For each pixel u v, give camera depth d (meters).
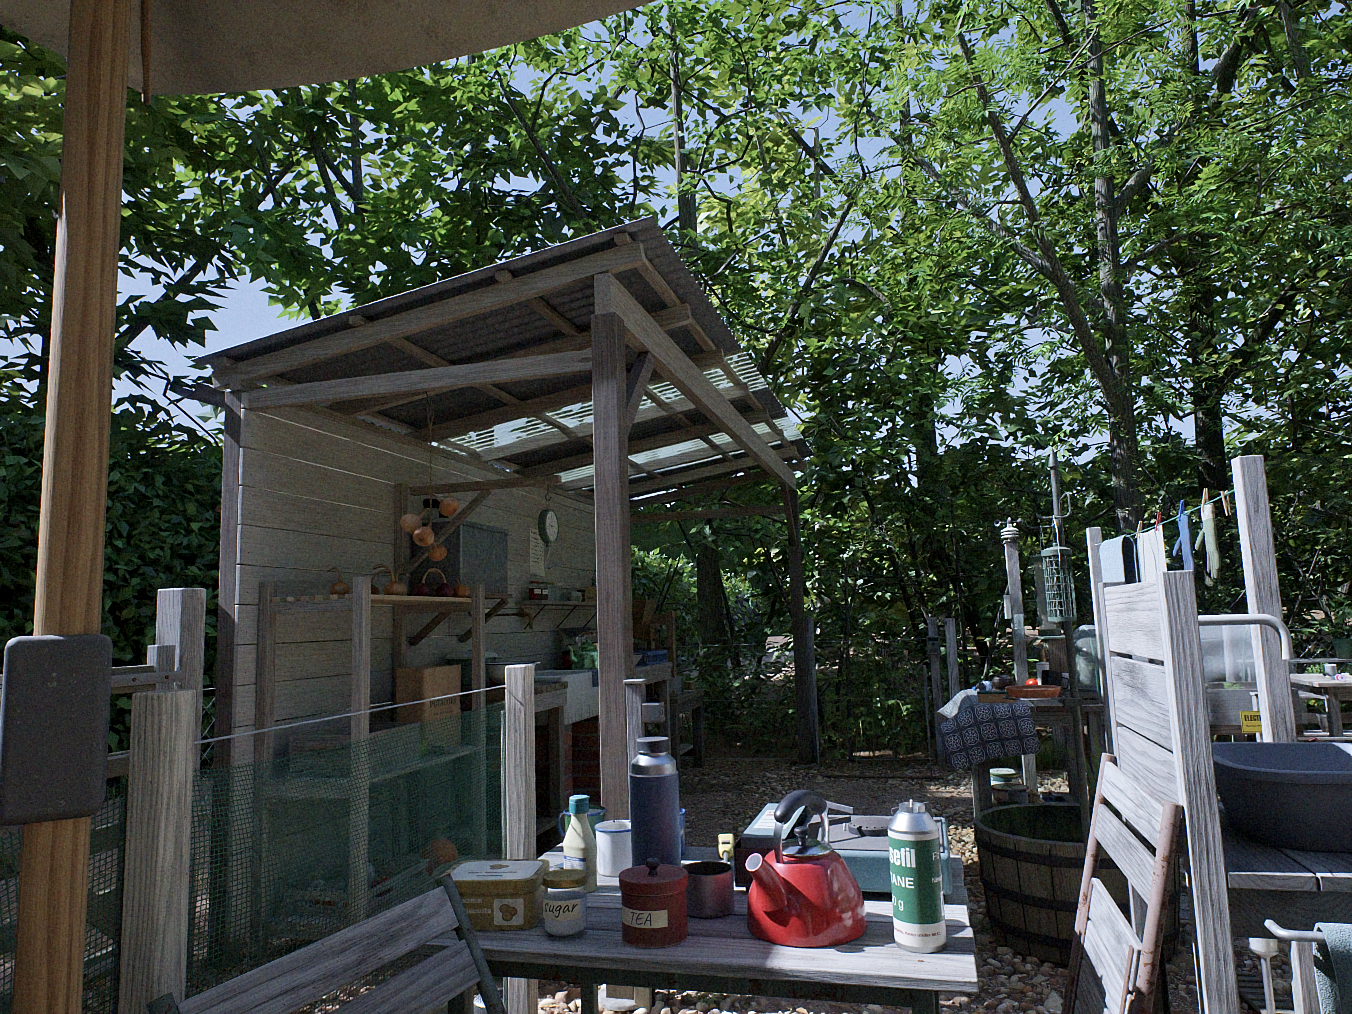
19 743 0.571
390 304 3.201
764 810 1.628
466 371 3.123
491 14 1.242
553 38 7.939
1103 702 4.401
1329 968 1.074
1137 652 1.353
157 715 0.943
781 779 6.454
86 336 0.625
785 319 9.110
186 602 3.189
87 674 0.593
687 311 3.596
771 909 1.201
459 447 5.044
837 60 10.979
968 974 1.081
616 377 2.944
